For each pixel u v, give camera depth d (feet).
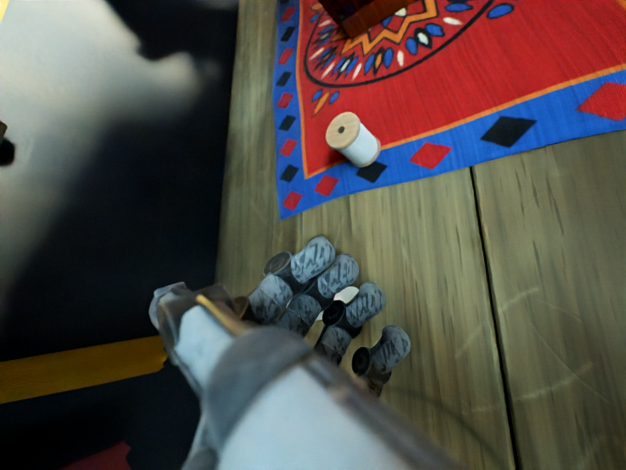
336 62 0.950
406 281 0.652
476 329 0.545
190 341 0.192
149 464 0.909
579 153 0.496
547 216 0.508
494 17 0.636
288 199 0.971
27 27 0.811
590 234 0.467
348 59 0.915
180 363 0.188
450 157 0.637
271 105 1.161
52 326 0.765
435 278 0.612
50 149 0.815
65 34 0.886
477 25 0.658
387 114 0.774
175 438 0.986
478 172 0.597
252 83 1.299
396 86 0.773
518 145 0.555
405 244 0.671
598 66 0.499
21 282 0.728
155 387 0.956
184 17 1.274
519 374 0.491
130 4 1.074
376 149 0.752
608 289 0.441
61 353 0.659
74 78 0.889
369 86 0.835
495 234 0.555
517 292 0.515
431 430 0.561
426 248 0.637
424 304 0.616
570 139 0.504
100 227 0.890
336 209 0.829
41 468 0.711
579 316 0.456
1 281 0.699
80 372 0.659
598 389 0.428
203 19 1.366
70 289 0.807
